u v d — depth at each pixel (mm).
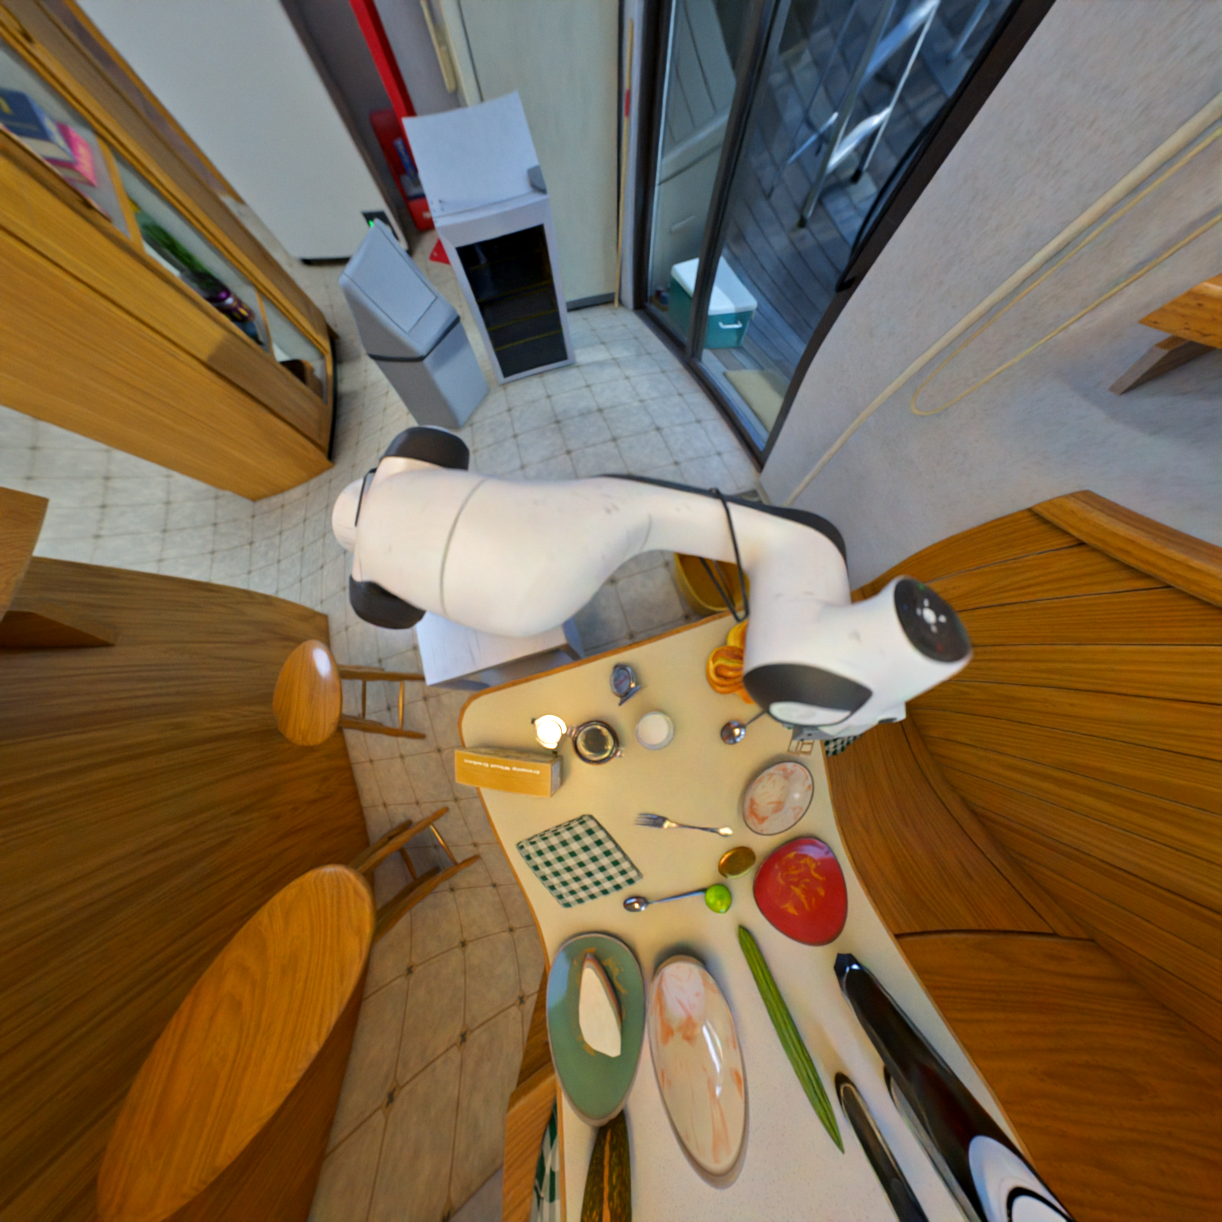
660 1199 480
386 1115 1071
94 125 1534
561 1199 487
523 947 1125
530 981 1096
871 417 732
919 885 760
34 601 702
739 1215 476
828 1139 483
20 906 748
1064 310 504
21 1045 753
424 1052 1086
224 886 895
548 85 1377
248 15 2006
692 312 1408
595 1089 488
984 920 748
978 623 632
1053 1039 716
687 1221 477
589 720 616
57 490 1898
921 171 633
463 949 1136
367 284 1040
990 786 734
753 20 914
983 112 561
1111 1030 722
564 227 1613
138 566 1746
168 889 840
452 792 1330
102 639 820
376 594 277
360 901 680
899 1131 484
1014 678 619
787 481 1358
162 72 2087
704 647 690
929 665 170
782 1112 486
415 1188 1040
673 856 588
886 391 610
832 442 945
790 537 271
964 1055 497
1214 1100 712
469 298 1224
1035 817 700
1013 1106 698
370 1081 1090
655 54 1331
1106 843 647
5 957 741
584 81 1397
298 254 2423
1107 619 524
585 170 1511
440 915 1172
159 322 1269
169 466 1613
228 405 1412
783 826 540
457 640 906
